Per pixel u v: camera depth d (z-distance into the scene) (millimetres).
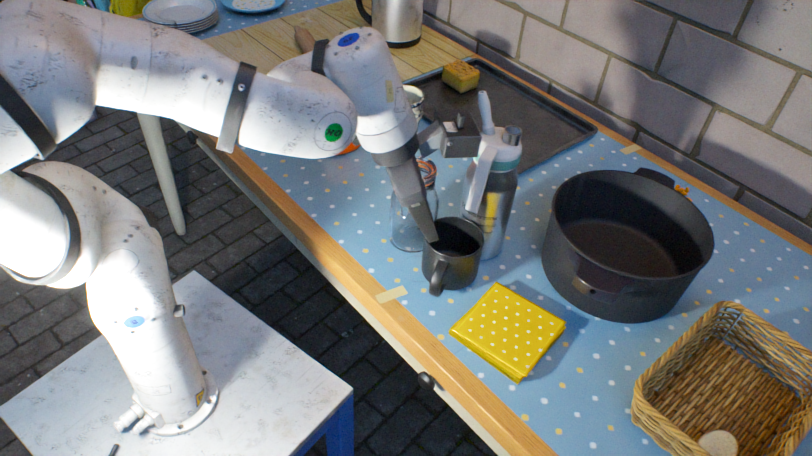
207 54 541
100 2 2185
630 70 1227
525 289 945
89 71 454
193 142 1340
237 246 2031
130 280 671
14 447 1479
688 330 816
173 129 2501
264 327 1013
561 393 812
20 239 569
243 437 869
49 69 429
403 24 1455
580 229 1043
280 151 584
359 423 1584
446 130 724
